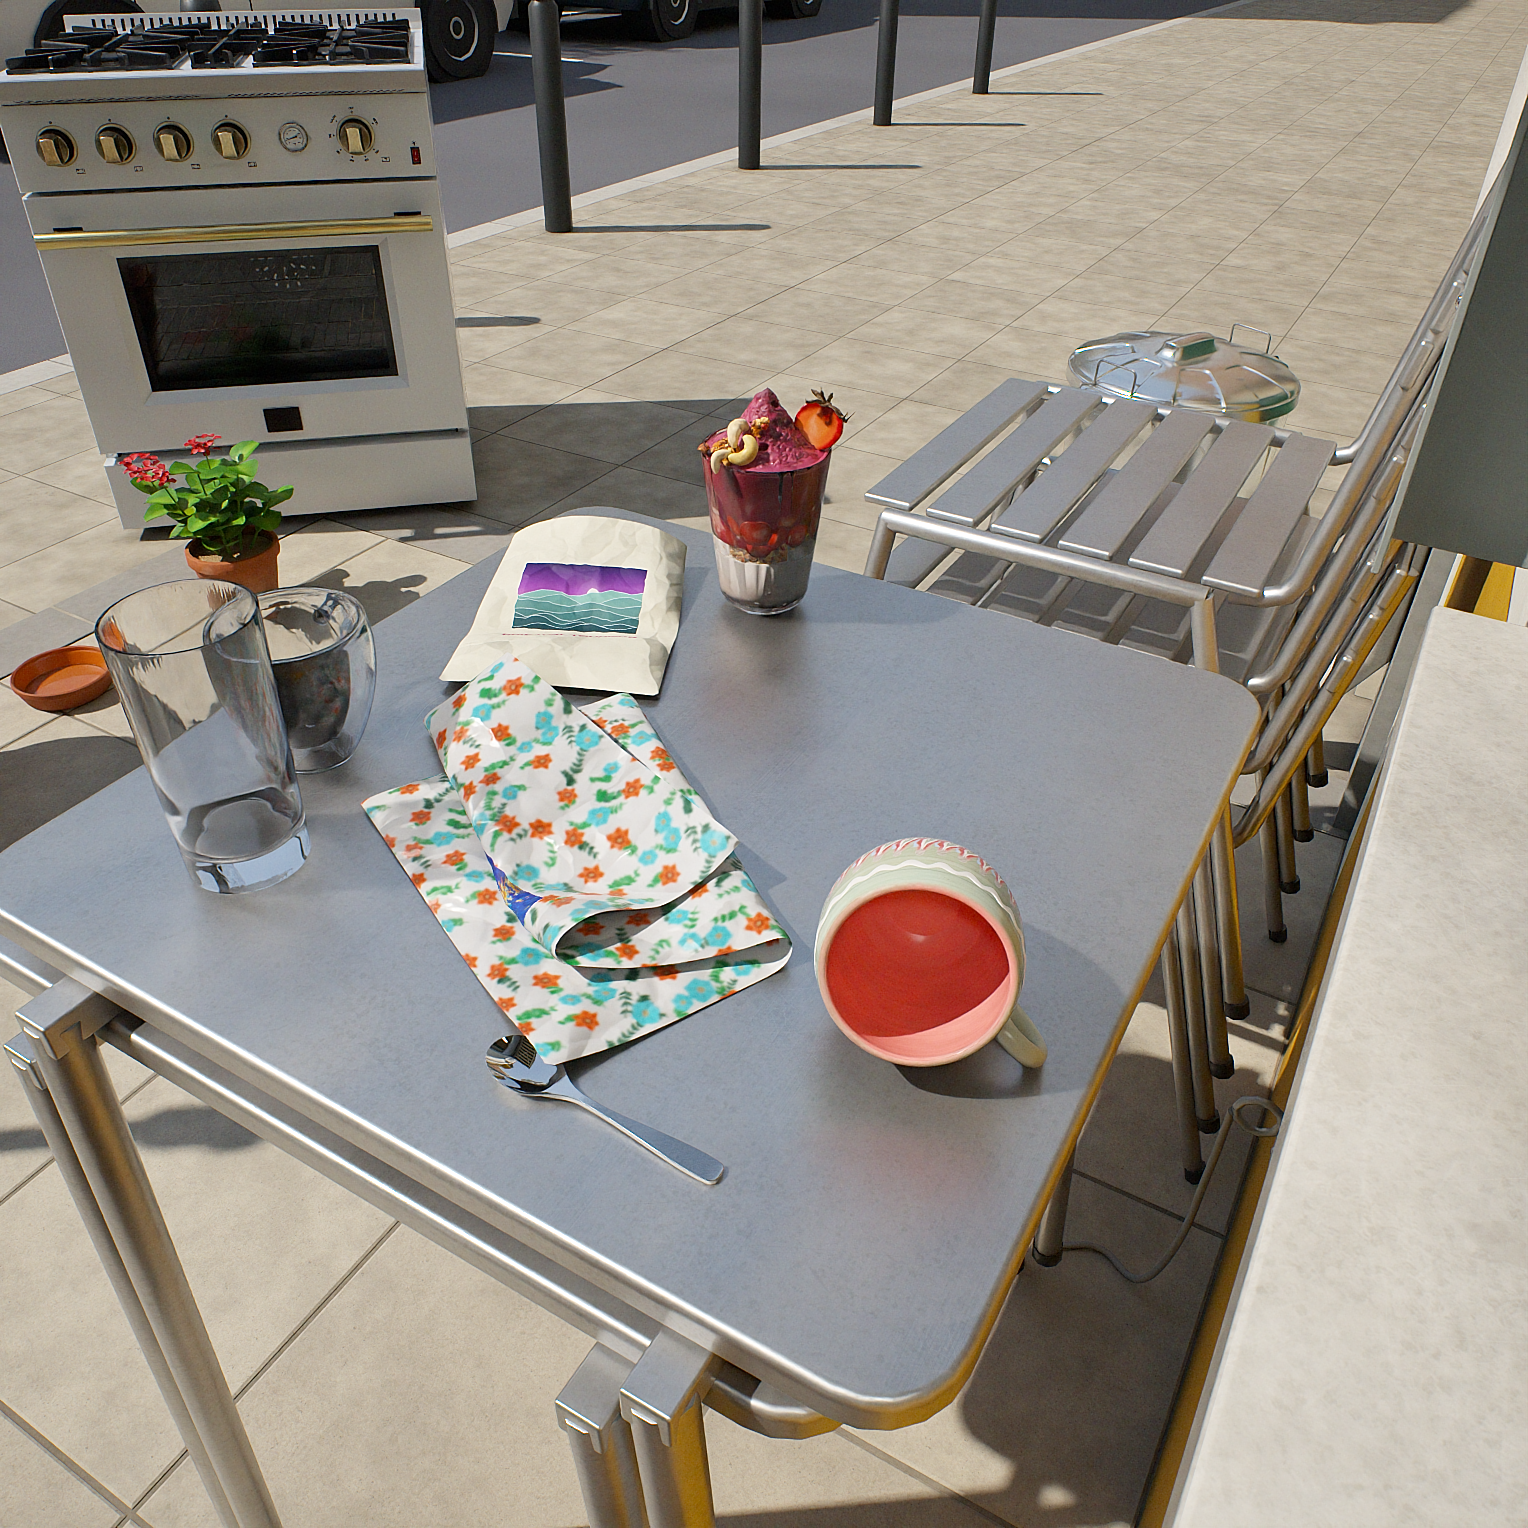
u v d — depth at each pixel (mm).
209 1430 846
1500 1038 349
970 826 687
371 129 2315
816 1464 1159
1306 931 1752
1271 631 1359
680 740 749
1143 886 650
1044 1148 516
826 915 523
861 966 578
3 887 634
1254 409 2092
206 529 2253
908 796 708
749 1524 1115
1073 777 726
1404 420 946
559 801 660
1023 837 681
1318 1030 353
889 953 594
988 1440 1179
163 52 2324
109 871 645
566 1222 485
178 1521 1106
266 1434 1170
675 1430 453
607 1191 497
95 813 684
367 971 591
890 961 591
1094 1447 1174
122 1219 688
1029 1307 1290
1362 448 969
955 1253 477
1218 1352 290
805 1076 545
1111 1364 1241
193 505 2234
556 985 579
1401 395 931
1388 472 960
